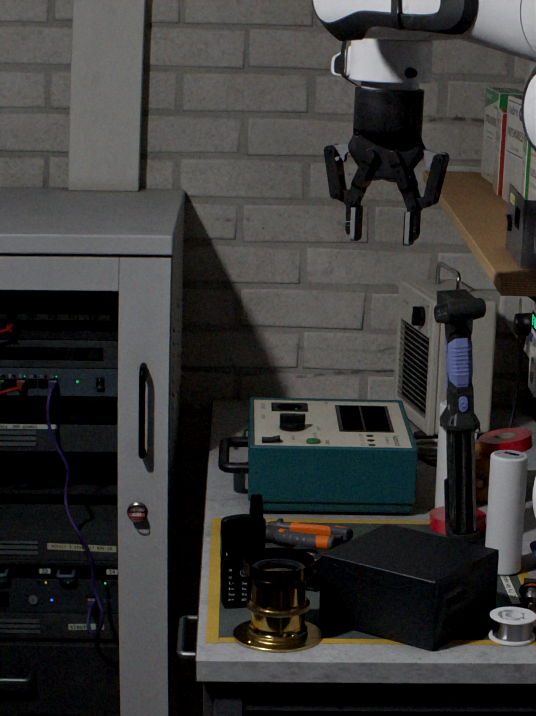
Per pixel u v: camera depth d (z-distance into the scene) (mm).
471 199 2782
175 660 3151
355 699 2160
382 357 3244
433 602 2151
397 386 3170
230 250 3145
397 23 1712
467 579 2212
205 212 3117
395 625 2186
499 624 2206
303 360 3227
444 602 2173
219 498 2680
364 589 2195
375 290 3207
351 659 2134
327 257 3174
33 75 2997
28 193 2980
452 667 2149
